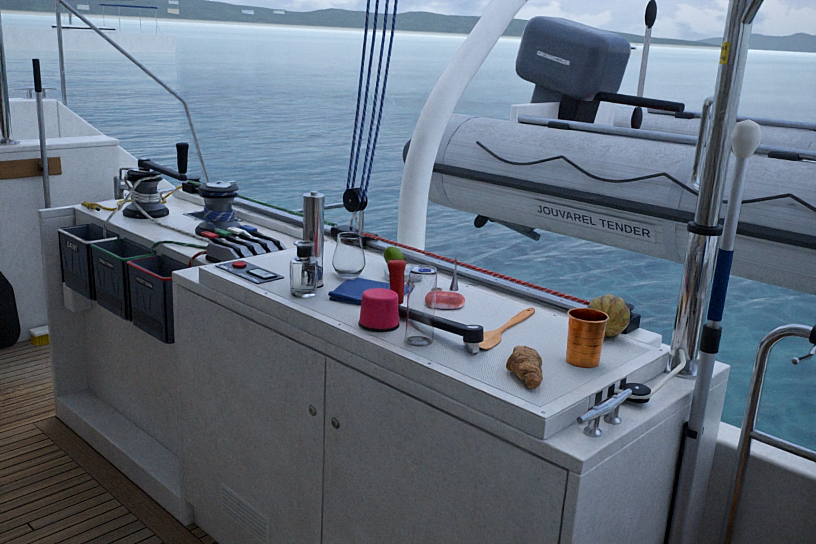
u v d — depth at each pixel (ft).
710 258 5.171
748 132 4.525
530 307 6.127
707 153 5.042
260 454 6.504
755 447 5.661
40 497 8.072
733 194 4.676
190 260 7.437
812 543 5.402
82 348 9.677
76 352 9.633
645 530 5.138
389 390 5.224
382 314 5.428
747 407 5.398
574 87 11.339
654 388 4.939
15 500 8.002
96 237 8.821
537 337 5.510
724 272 4.798
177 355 7.217
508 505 4.652
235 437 6.741
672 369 5.392
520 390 4.670
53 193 11.676
